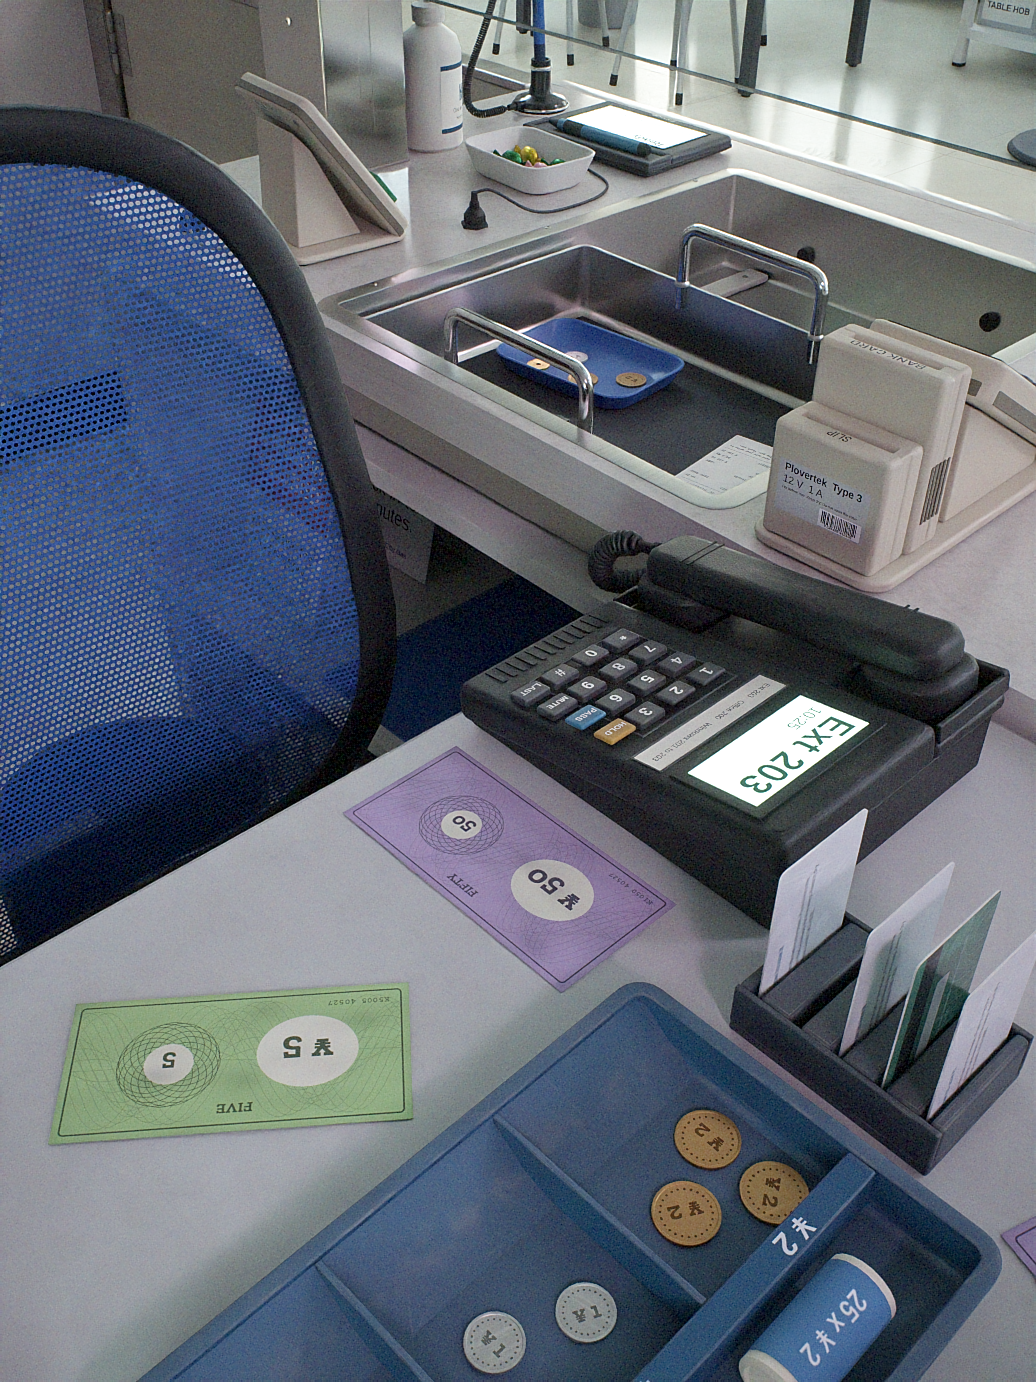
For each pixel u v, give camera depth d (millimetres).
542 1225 489
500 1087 507
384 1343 436
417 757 689
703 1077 536
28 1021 560
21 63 2170
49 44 2186
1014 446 834
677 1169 507
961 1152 518
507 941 595
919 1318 464
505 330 948
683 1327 439
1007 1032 528
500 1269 476
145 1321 464
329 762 946
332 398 834
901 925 502
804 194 1282
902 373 730
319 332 817
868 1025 532
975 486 820
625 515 876
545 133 1325
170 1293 472
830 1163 502
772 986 551
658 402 1116
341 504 854
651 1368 428
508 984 578
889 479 726
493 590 1491
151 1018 561
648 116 1414
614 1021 536
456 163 1342
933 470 752
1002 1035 524
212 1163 511
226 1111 527
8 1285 473
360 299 1087
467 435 966
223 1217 494
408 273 1122
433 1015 565
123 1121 523
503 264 1175
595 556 783
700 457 1046
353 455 850
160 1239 487
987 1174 511
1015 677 714
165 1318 465
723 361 1157
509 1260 478
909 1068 517
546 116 1463
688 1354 432
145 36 2115
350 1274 460
